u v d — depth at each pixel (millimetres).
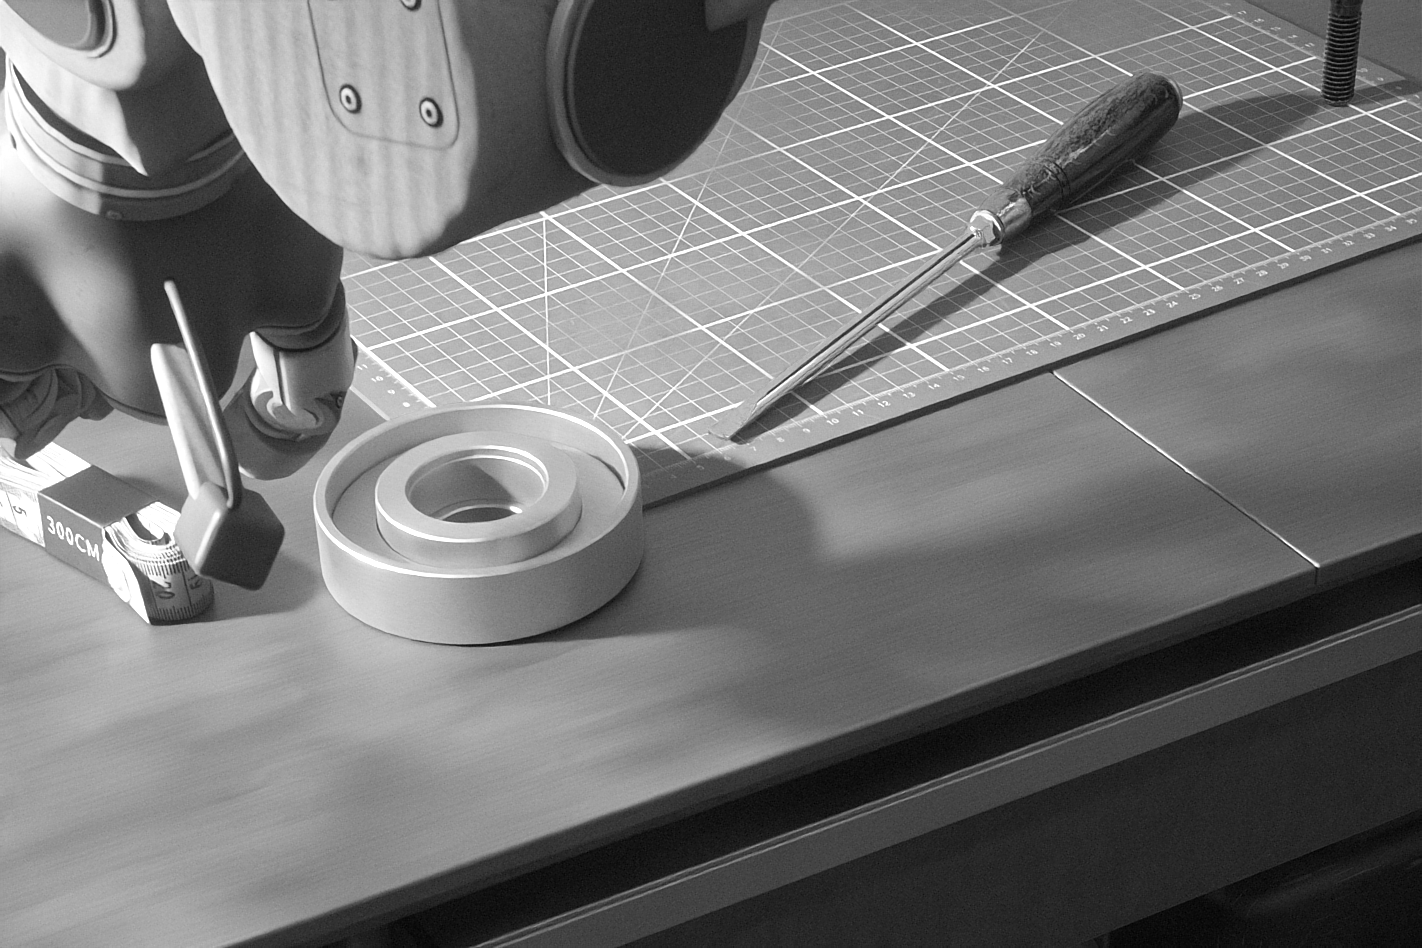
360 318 1075
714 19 591
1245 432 1008
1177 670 1029
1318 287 1091
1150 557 946
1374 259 1108
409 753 866
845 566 944
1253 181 1157
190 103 704
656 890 941
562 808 844
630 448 999
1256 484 981
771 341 1058
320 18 585
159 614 921
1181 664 1031
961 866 1047
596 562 913
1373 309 1077
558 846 838
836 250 1114
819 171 1168
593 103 578
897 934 1046
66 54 674
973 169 1168
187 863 826
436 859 826
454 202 580
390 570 901
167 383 755
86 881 820
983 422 1015
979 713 993
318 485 939
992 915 1066
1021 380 1038
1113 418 1018
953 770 984
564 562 904
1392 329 1065
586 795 849
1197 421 1014
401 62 574
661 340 1059
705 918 997
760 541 956
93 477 951
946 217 1135
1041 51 1259
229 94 614
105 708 886
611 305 1081
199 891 816
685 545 955
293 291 786
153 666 903
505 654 906
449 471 954
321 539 925
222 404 1031
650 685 892
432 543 914
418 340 1061
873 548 952
